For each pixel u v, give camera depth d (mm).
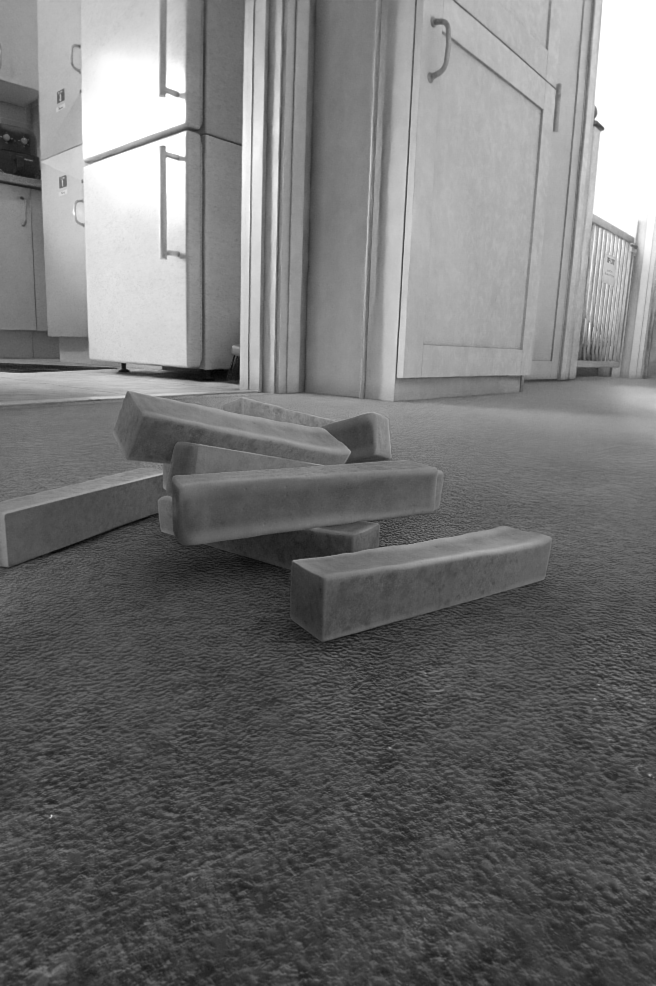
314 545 326
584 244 2845
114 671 228
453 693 222
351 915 132
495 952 124
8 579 310
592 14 2496
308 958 121
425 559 287
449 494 527
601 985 116
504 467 658
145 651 244
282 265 1429
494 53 1430
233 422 365
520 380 1892
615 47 3374
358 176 1369
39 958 118
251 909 132
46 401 1124
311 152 1447
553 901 136
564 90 2429
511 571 316
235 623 272
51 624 263
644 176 3390
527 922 131
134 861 144
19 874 138
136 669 230
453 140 1376
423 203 1318
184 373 2240
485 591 308
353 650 252
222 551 365
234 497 301
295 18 1324
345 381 1480
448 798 169
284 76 1337
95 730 193
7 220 3017
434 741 194
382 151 1318
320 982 117
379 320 1389
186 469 320
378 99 1304
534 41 1565
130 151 1842
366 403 1328
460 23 1307
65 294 2804
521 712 211
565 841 154
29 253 3128
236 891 137
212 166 1737
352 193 1386
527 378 2590
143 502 421
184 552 360
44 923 126
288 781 174
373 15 1280
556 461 707
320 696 218
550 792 172
